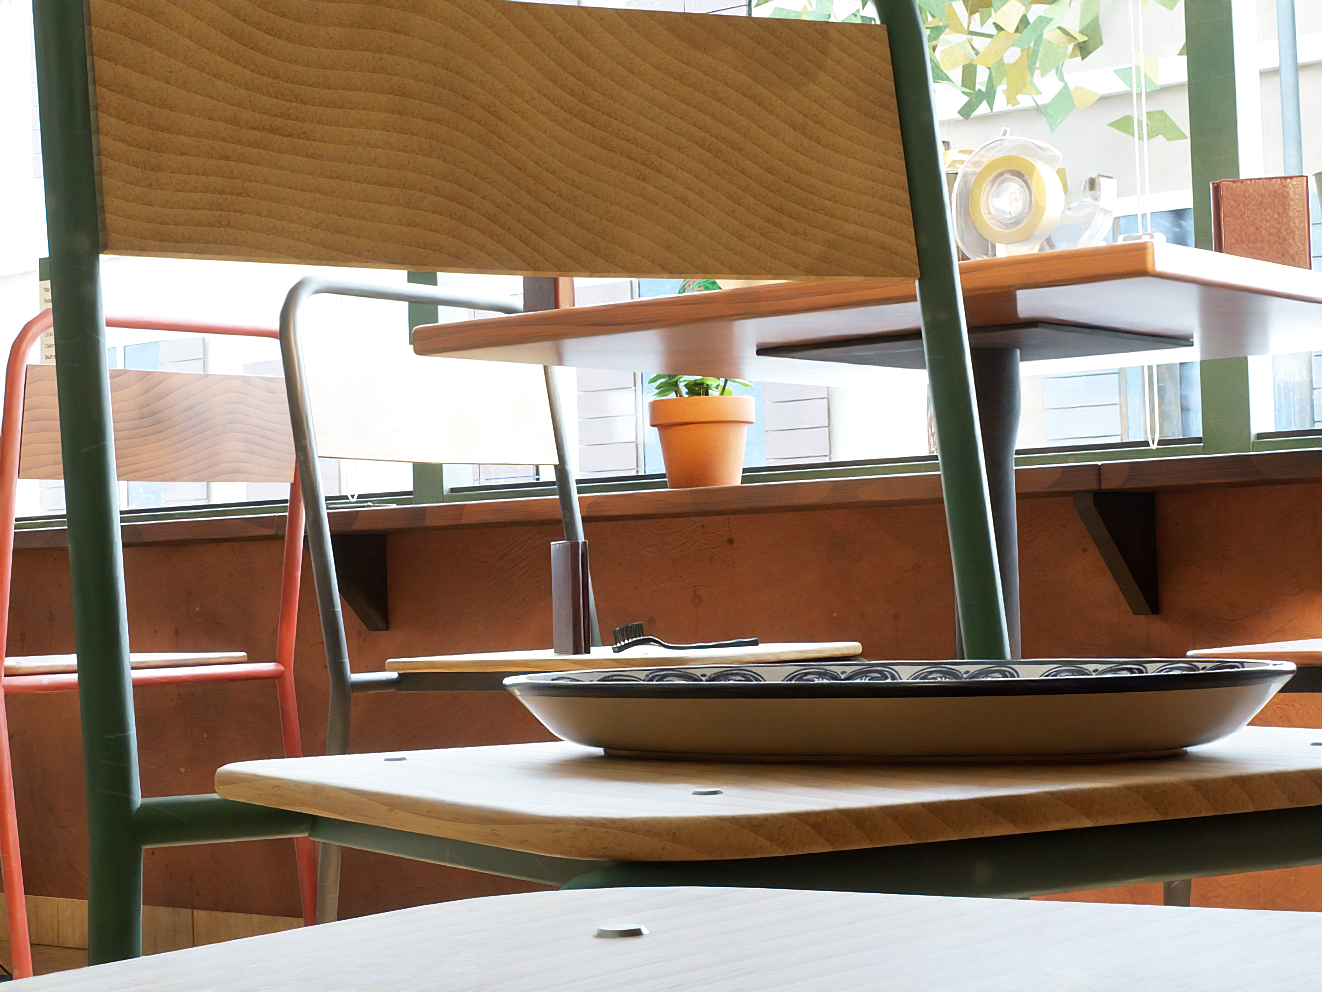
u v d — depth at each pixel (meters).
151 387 2.889
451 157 1.114
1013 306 1.973
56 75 1.021
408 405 2.683
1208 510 2.735
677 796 0.752
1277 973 0.384
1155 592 2.759
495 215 1.120
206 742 3.727
